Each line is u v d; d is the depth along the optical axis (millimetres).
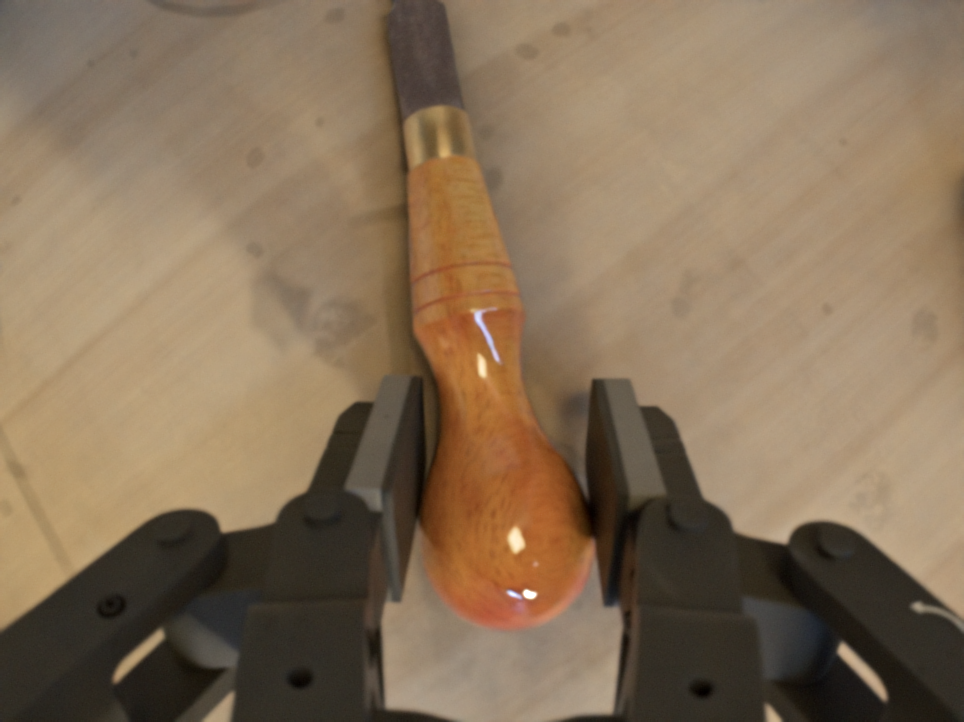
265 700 56
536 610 110
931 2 140
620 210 142
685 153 142
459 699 138
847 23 142
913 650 63
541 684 137
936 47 140
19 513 148
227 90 151
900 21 141
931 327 136
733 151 142
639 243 142
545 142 145
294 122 149
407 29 140
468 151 132
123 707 79
